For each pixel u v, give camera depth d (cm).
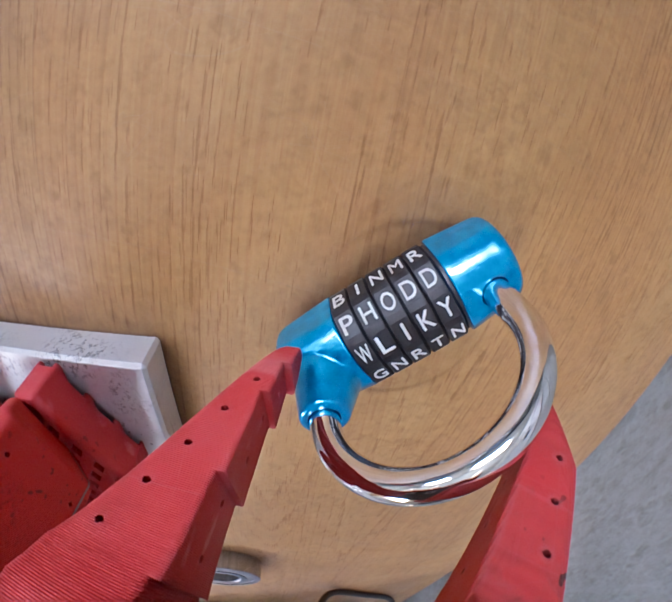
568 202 10.0
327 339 8.6
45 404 7.9
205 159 8.2
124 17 5.9
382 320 8.3
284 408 13.4
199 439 5.3
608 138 8.8
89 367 9.2
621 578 15.6
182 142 7.9
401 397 13.8
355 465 6.2
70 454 8.3
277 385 7.0
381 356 8.5
